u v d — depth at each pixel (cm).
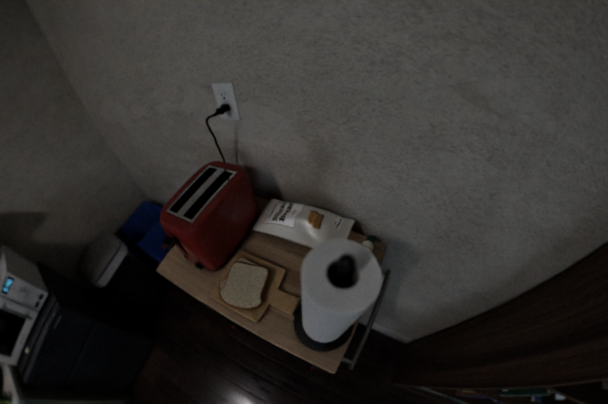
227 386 126.2
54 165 69.9
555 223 24.9
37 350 54.7
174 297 155.4
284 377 127.4
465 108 23.4
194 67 38.7
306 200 68.1
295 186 64.9
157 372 130.6
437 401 109.6
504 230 36.1
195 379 128.5
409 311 94.4
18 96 33.3
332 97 35.4
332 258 29.4
